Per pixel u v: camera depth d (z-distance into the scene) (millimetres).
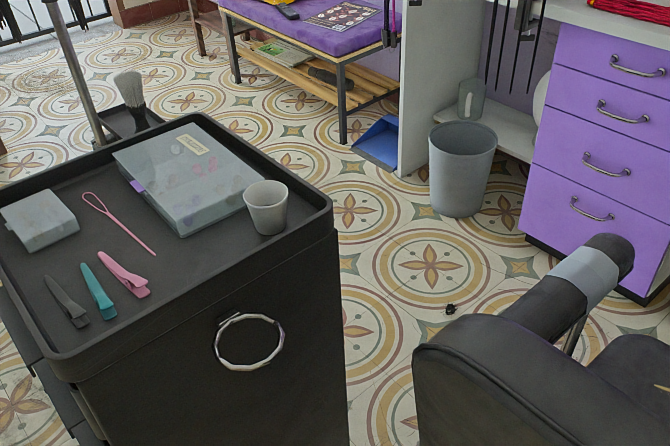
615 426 344
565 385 366
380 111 2661
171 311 641
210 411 783
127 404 670
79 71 1196
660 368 942
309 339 863
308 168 2326
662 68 1286
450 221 2026
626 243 878
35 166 2432
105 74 3113
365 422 1440
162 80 3024
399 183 2217
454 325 434
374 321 1690
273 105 2755
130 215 804
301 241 734
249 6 2525
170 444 759
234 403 812
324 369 935
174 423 744
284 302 778
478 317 427
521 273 1814
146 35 3524
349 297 1769
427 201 2121
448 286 1785
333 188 2212
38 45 3473
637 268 1572
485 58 2192
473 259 1873
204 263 720
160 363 674
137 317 615
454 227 2000
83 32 3612
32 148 2547
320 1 2531
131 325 611
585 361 1550
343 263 1889
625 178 1478
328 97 2440
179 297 639
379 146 2421
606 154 1489
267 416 886
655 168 1405
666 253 1505
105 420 658
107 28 3644
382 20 2323
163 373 685
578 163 1565
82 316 657
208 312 687
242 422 848
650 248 1514
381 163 2321
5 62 3295
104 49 3382
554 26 1917
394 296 1763
